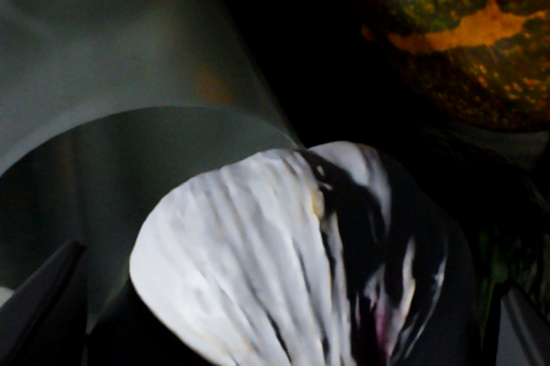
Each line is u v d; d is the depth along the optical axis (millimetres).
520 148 507
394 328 122
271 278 120
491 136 494
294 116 449
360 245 124
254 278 120
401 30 367
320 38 419
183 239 124
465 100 366
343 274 121
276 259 121
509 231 397
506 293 132
